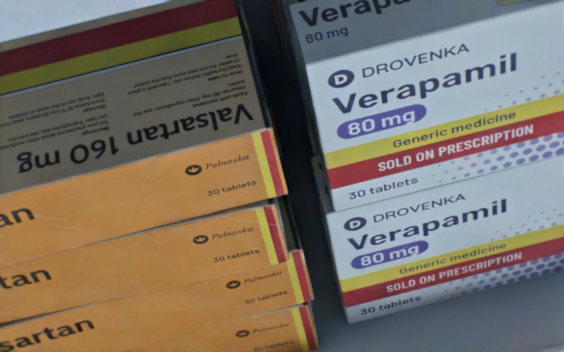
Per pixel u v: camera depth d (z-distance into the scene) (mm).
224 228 353
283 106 484
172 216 346
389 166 360
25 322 374
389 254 396
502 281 423
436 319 422
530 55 334
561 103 353
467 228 393
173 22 351
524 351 411
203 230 353
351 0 330
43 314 374
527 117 355
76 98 341
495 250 407
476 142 359
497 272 418
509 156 368
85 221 341
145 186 334
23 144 334
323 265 441
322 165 373
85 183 328
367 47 320
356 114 339
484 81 339
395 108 340
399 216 381
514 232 401
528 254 413
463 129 353
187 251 359
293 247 375
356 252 392
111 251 354
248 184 342
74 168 327
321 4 331
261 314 398
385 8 327
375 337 422
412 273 408
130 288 370
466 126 352
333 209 373
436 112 345
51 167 328
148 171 329
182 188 338
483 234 398
